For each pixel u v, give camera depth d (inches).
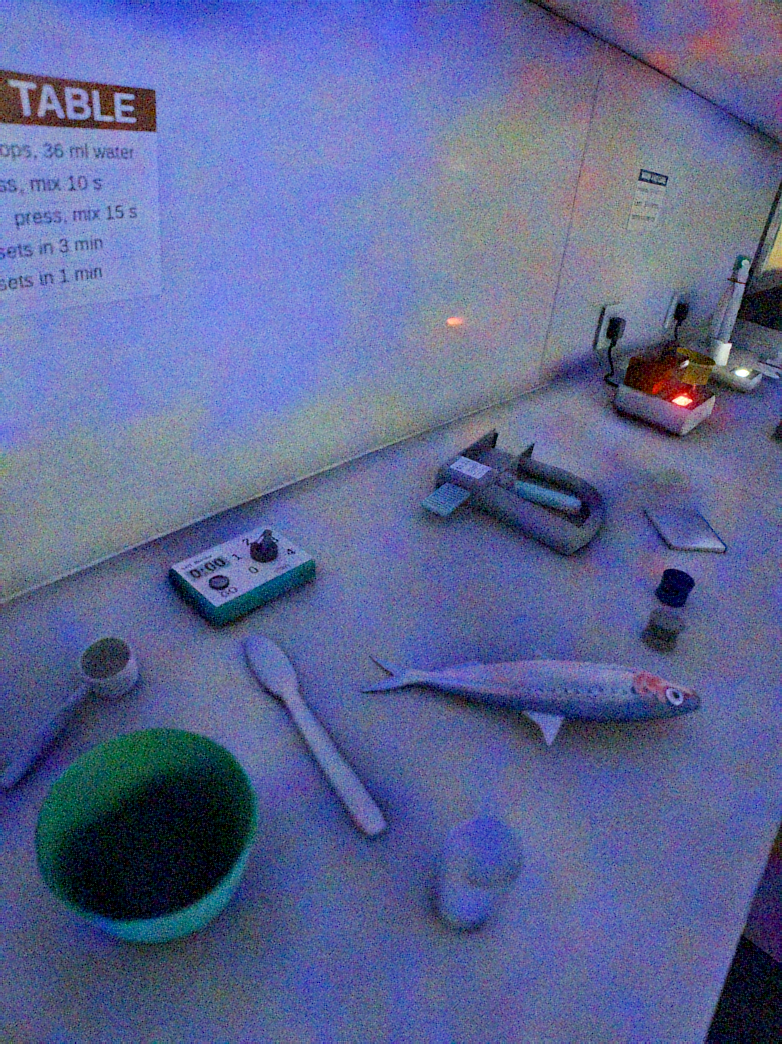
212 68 15.83
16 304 15.13
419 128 22.48
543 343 38.01
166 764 12.52
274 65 17.09
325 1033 10.06
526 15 23.62
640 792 14.98
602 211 36.18
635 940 11.79
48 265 15.28
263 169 18.64
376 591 21.04
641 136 35.65
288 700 16.37
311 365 24.41
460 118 23.78
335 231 22.05
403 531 24.26
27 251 14.71
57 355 16.67
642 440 34.58
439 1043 10.06
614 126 32.78
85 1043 9.55
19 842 12.37
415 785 14.82
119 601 19.36
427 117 22.49
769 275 79.32
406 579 21.74
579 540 23.51
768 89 34.40
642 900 12.54
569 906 12.39
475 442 28.76
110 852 11.93
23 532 18.30
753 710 17.59
